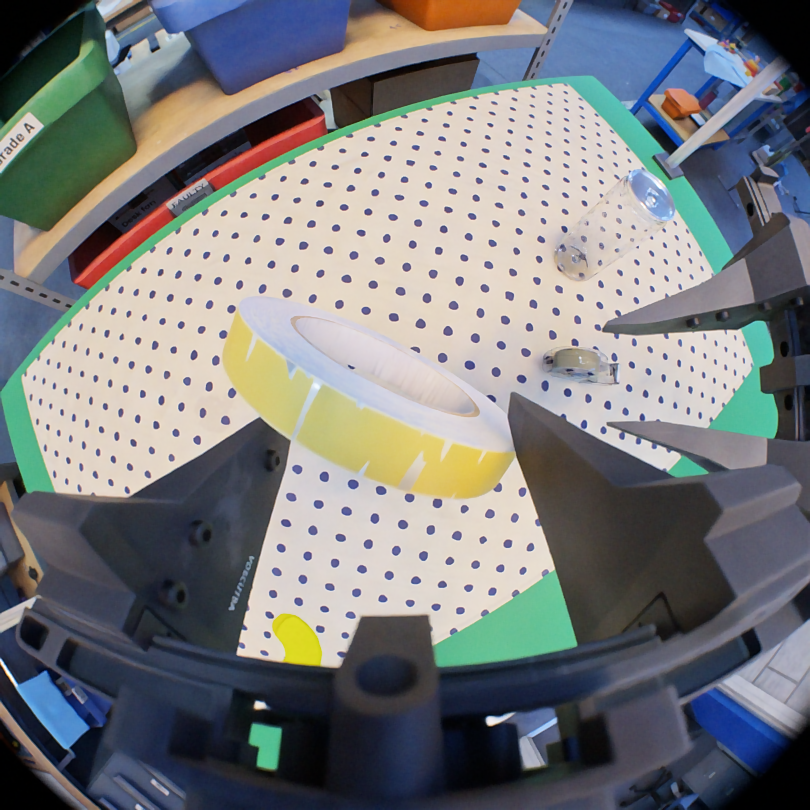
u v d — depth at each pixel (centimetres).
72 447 36.5
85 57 14.7
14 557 91.7
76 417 36.8
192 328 38.6
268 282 39.4
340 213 40.4
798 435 7.1
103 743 67.4
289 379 8.3
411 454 8.5
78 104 20.4
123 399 37.5
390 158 41.3
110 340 37.7
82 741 67.9
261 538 9.1
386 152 41.3
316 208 40.3
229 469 7.7
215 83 37.7
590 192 43.0
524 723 126.2
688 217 44.5
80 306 37.7
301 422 8.4
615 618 5.5
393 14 40.6
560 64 150.9
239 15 23.3
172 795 63.4
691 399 42.1
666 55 167.7
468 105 42.8
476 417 12.1
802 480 5.6
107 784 44.5
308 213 40.2
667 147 151.7
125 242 48.1
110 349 37.7
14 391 36.0
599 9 166.9
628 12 173.0
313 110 51.0
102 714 81.7
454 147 42.0
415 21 39.7
